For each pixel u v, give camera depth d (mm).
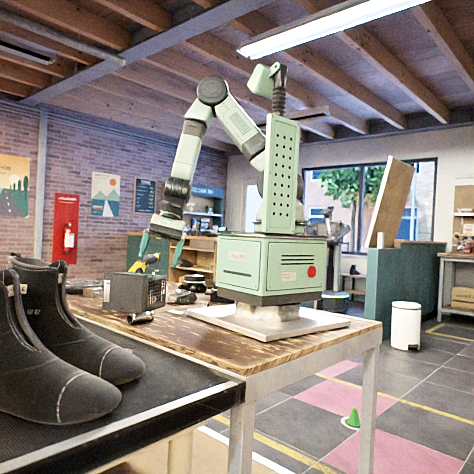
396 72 4130
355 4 2725
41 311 707
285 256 1051
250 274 1038
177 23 3191
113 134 6632
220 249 1140
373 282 3943
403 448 2006
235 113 1207
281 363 836
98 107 6130
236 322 1049
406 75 4344
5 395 546
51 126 5874
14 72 4695
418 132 6055
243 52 3526
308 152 7348
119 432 526
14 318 600
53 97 5621
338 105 5670
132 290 1190
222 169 8594
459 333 4582
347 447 1989
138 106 5974
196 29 3272
